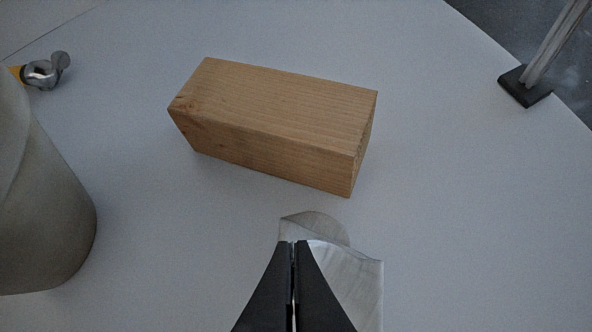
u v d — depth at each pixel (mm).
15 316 314
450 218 327
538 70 353
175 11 551
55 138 436
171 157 396
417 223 328
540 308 273
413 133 379
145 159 399
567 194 323
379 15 489
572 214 312
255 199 358
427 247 315
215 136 327
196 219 354
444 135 374
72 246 303
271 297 85
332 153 273
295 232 325
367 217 337
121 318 308
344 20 489
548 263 292
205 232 345
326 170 301
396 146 373
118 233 354
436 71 423
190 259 332
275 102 306
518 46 1497
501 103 389
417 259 311
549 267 290
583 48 1468
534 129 367
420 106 397
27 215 225
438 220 327
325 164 292
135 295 318
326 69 441
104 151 413
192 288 318
